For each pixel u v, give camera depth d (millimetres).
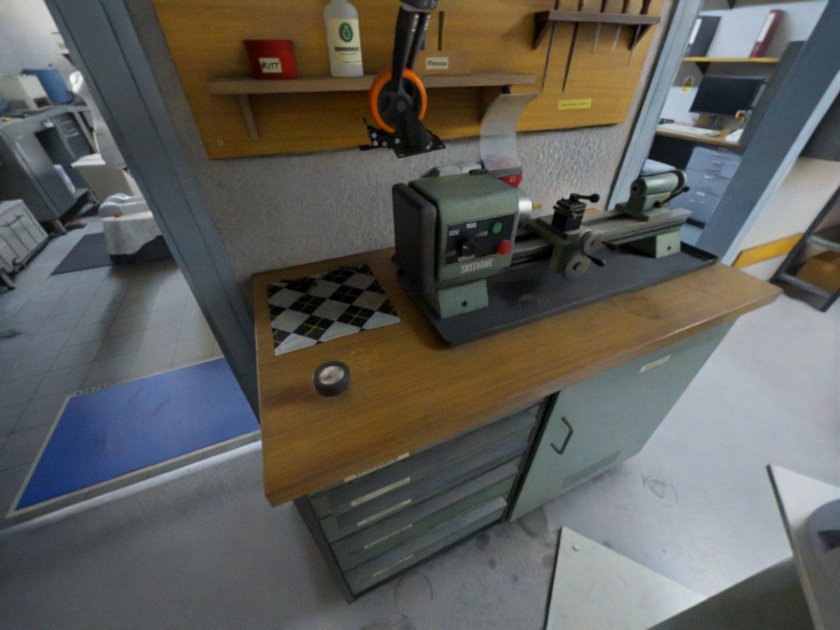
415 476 621
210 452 1419
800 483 515
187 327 2071
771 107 1576
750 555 1126
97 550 1138
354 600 960
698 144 3041
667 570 1094
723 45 3220
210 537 1169
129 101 593
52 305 2253
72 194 3552
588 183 1166
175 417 1551
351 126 749
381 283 824
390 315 721
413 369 599
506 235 645
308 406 536
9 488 1301
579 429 874
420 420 515
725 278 842
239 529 1189
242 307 895
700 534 1176
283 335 670
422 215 556
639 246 951
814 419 1547
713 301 764
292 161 760
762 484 1313
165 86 610
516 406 574
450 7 699
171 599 1036
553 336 669
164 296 2337
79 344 1949
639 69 967
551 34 785
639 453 1415
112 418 1547
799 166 1683
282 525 1199
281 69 567
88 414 1564
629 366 771
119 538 1167
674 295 783
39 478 1328
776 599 513
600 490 1295
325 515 619
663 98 1075
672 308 743
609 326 693
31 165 2871
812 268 2218
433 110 800
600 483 1316
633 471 1354
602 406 847
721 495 1280
